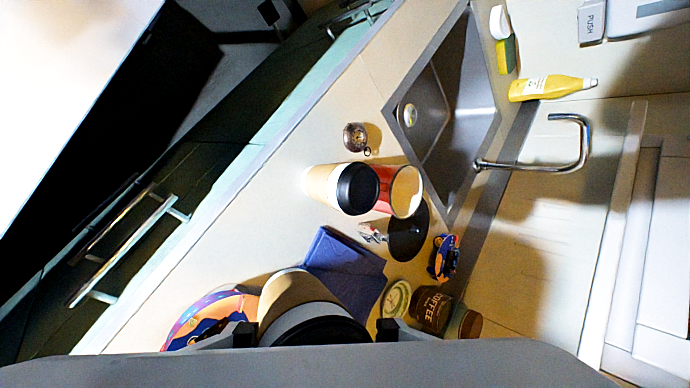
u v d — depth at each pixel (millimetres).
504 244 736
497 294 669
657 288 514
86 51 270
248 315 314
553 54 841
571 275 618
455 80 828
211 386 79
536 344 113
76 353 321
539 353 106
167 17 934
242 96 786
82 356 91
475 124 859
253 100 684
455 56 767
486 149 832
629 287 552
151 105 936
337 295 448
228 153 513
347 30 651
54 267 631
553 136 872
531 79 872
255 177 333
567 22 760
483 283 701
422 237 625
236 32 1093
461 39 723
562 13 750
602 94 861
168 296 284
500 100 863
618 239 535
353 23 666
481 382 86
